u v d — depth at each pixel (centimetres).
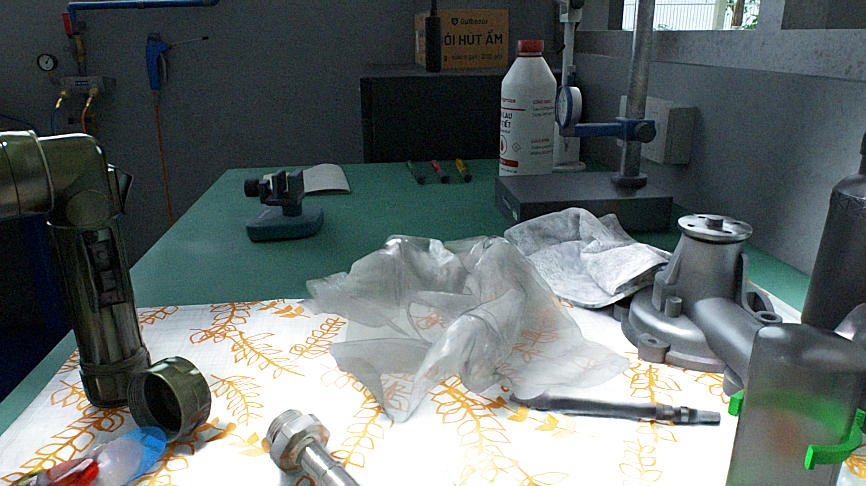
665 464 36.1
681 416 39.4
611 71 116.8
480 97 123.2
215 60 182.2
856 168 58.8
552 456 37.0
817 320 48.9
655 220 76.5
